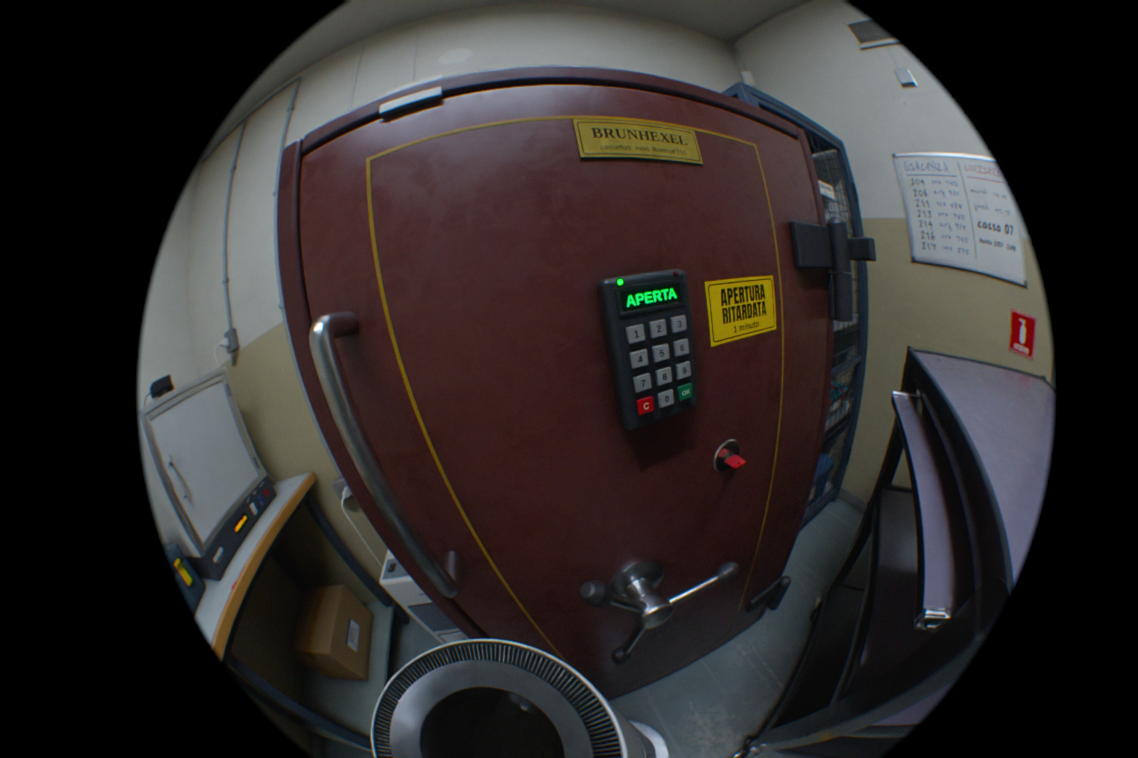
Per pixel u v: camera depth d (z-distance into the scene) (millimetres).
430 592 297
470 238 218
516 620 358
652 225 267
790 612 797
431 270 214
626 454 331
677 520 396
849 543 955
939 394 232
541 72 177
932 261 499
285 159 106
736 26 542
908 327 715
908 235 569
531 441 289
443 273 219
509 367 262
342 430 164
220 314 417
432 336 230
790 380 405
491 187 209
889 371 861
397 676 149
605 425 311
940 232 410
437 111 163
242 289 460
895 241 642
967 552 89
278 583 591
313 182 137
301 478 688
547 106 196
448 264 218
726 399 362
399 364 225
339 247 174
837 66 356
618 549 374
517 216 226
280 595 562
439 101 159
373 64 362
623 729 127
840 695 163
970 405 174
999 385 152
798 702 360
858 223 733
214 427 324
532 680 170
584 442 309
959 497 151
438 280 219
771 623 789
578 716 133
